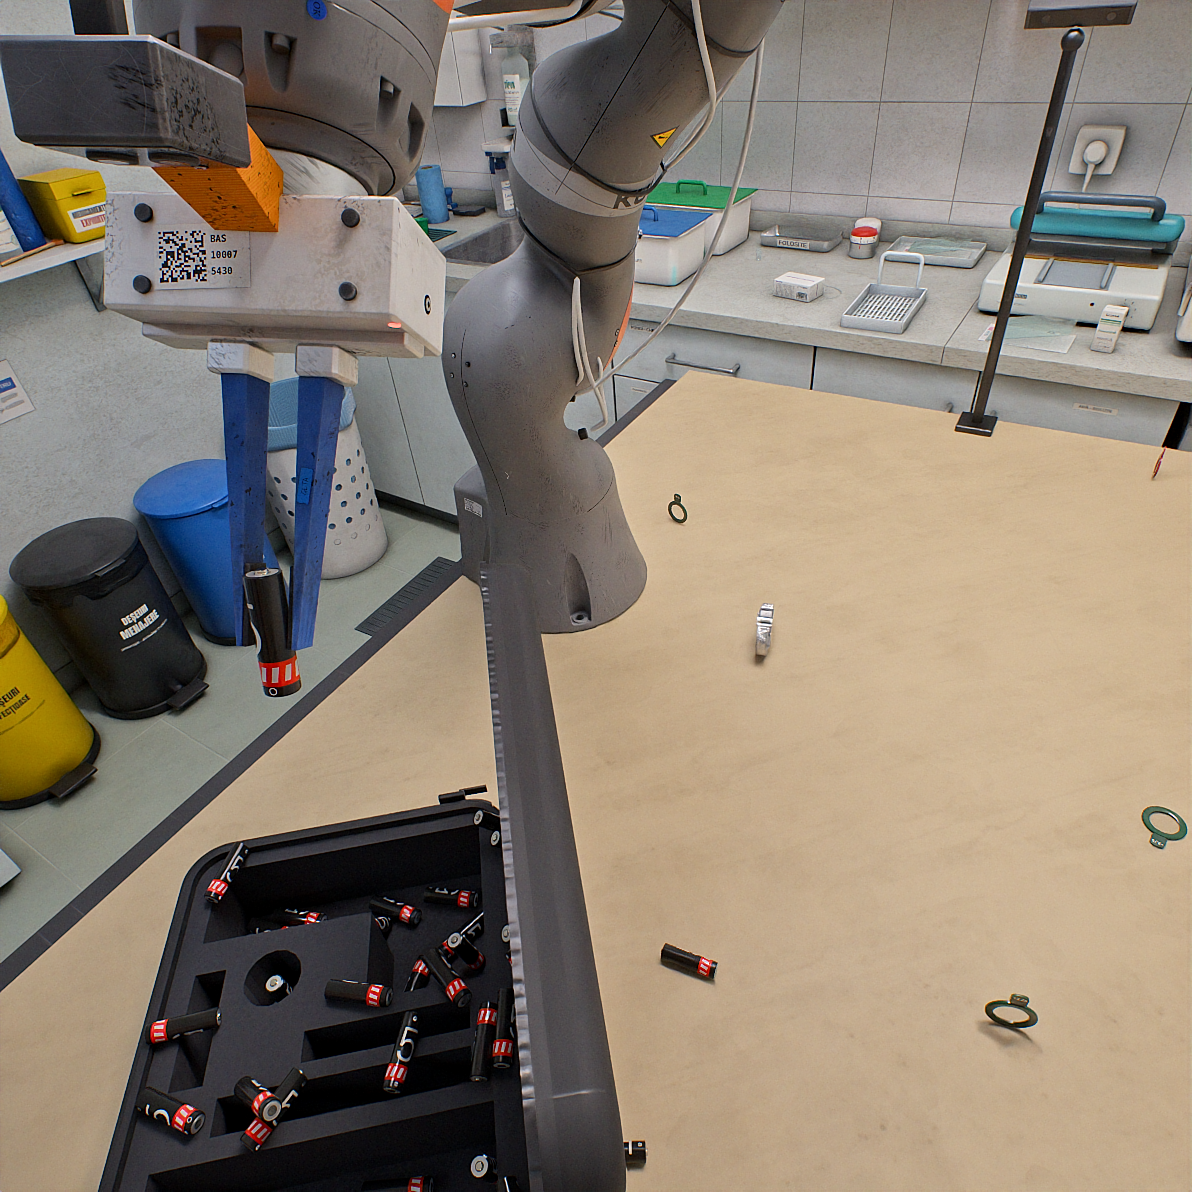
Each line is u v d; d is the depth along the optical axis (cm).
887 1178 56.7
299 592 29.8
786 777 84.3
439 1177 57.0
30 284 187.3
